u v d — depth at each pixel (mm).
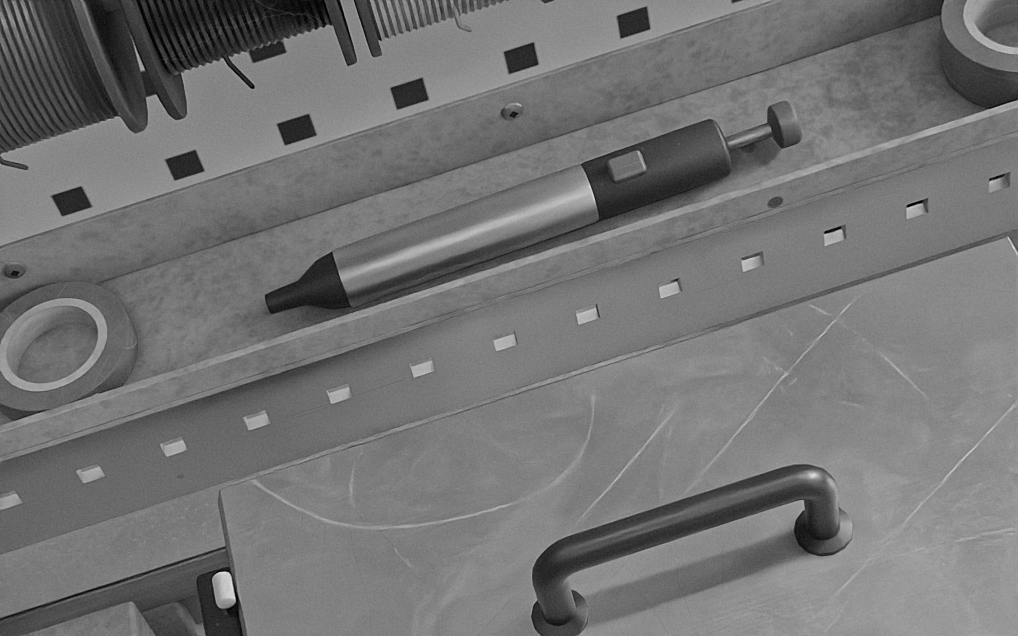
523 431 592
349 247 627
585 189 625
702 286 841
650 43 643
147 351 641
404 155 653
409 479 589
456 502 581
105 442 819
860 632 531
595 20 631
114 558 897
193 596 927
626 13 632
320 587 571
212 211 651
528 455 586
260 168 641
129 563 893
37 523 850
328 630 562
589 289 823
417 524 578
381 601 565
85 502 847
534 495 577
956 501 550
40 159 616
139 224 647
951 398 571
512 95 645
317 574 574
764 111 655
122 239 650
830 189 629
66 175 624
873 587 539
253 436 841
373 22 499
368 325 622
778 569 548
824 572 544
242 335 638
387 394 843
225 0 491
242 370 623
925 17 666
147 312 651
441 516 579
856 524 552
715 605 544
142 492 852
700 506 524
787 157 641
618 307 837
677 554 556
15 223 634
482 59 631
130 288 659
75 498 843
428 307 623
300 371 816
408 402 851
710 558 554
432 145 653
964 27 635
